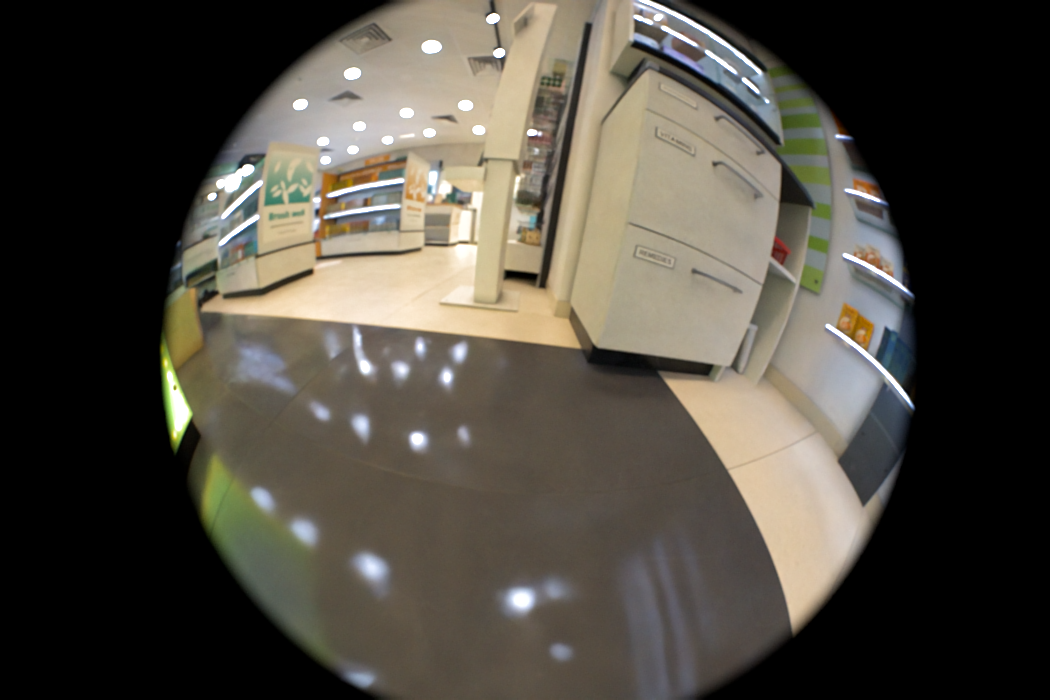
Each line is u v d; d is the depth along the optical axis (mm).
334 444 266
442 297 1018
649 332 556
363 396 382
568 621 133
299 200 854
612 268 507
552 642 107
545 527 247
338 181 1906
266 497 116
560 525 252
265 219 578
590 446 388
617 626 121
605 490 308
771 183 309
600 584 177
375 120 2054
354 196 2115
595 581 181
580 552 218
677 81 205
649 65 188
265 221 586
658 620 117
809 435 419
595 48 405
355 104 1264
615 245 492
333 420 305
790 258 500
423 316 787
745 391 661
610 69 404
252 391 247
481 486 288
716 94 287
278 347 420
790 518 185
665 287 496
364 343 555
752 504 251
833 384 392
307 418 281
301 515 139
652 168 355
